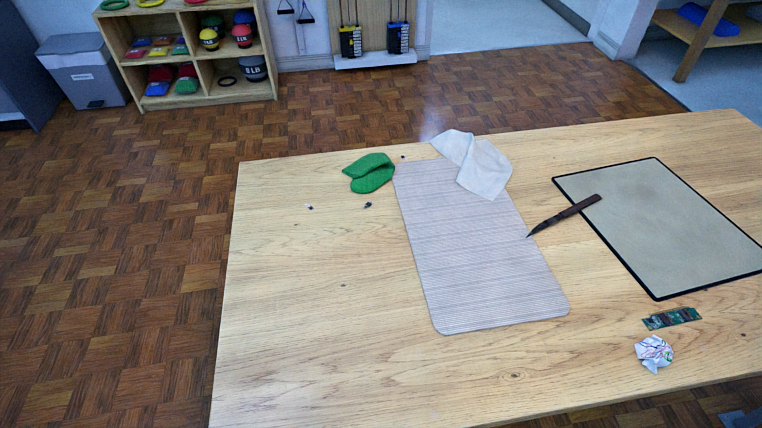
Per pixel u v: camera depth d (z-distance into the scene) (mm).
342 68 2943
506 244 892
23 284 1753
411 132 2503
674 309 780
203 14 2669
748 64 3073
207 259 1838
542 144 1146
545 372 700
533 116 2613
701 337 742
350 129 2530
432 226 930
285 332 756
